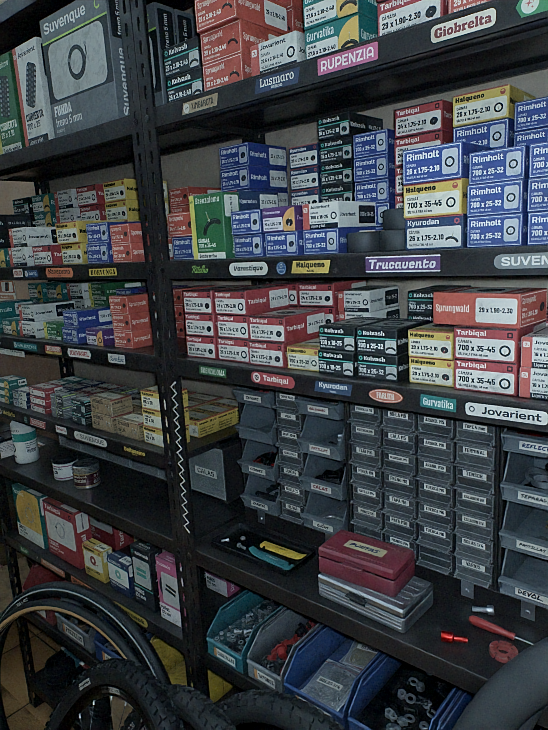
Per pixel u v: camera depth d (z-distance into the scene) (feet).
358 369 3.001
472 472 3.184
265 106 3.510
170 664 5.307
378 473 3.737
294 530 4.167
